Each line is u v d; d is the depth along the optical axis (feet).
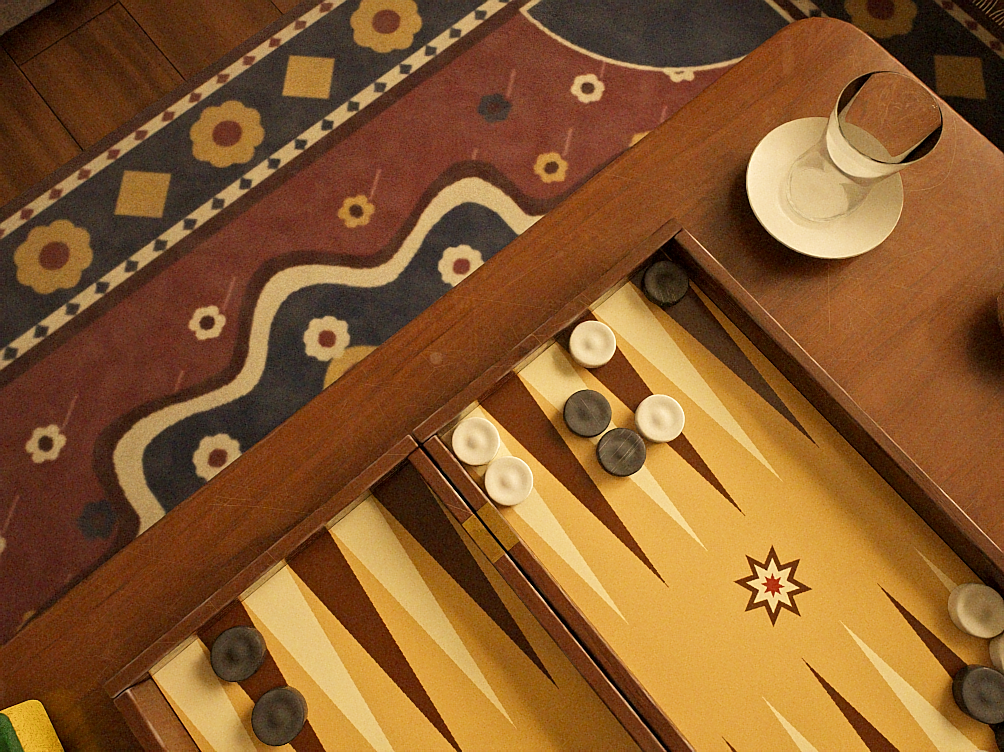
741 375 1.407
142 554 1.353
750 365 1.412
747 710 1.258
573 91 3.275
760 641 1.286
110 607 1.330
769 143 1.490
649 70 3.298
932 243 1.494
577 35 3.349
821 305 1.463
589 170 3.173
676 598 1.305
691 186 1.532
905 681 1.267
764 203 1.471
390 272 3.063
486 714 1.260
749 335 1.411
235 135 3.232
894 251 1.491
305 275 3.063
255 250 3.094
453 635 1.293
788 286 1.474
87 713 1.286
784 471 1.360
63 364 2.975
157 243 3.105
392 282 3.051
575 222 1.513
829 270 1.481
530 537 1.334
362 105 3.265
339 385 1.431
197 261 3.083
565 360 1.418
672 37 3.341
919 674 1.270
